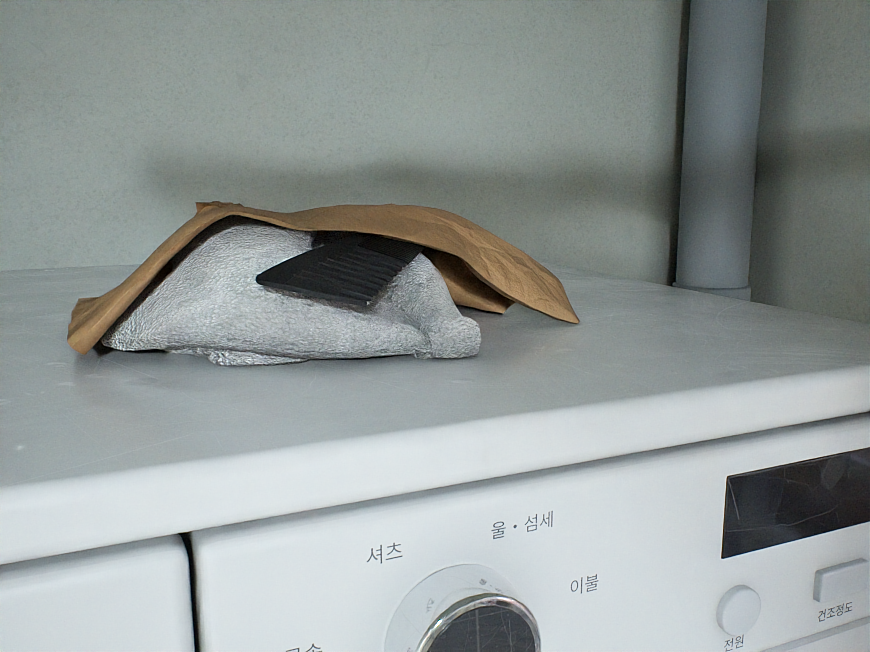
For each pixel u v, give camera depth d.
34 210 0.764
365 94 0.877
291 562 0.244
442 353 0.353
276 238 0.363
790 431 0.332
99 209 0.787
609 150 1.019
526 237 0.991
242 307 0.336
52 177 0.766
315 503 0.247
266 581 0.242
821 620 0.352
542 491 0.279
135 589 0.226
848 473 0.342
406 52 0.888
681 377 0.326
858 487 0.346
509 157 0.962
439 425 0.265
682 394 0.304
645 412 0.294
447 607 0.249
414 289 0.376
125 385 0.316
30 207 0.762
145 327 0.350
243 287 0.340
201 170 0.820
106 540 0.223
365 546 0.253
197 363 0.353
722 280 0.983
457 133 0.929
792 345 0.385
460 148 0.934
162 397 0.299
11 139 0.746
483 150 0.947
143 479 0.225
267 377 0.328
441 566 0.266
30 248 0.768
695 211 0.984
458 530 0.267
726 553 0.320
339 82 0.863
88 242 0.788
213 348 0.350
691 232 0.992
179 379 0.325
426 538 0.262
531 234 0.993
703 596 0.320
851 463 0.342
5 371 0.339
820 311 0.960
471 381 0.321
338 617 0.254
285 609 0.246
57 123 0.760
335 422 0.268
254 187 0.845
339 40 0.855
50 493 0.215
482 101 0.935
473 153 0.942
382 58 0.878
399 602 0.262
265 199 0.852
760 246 1.038
